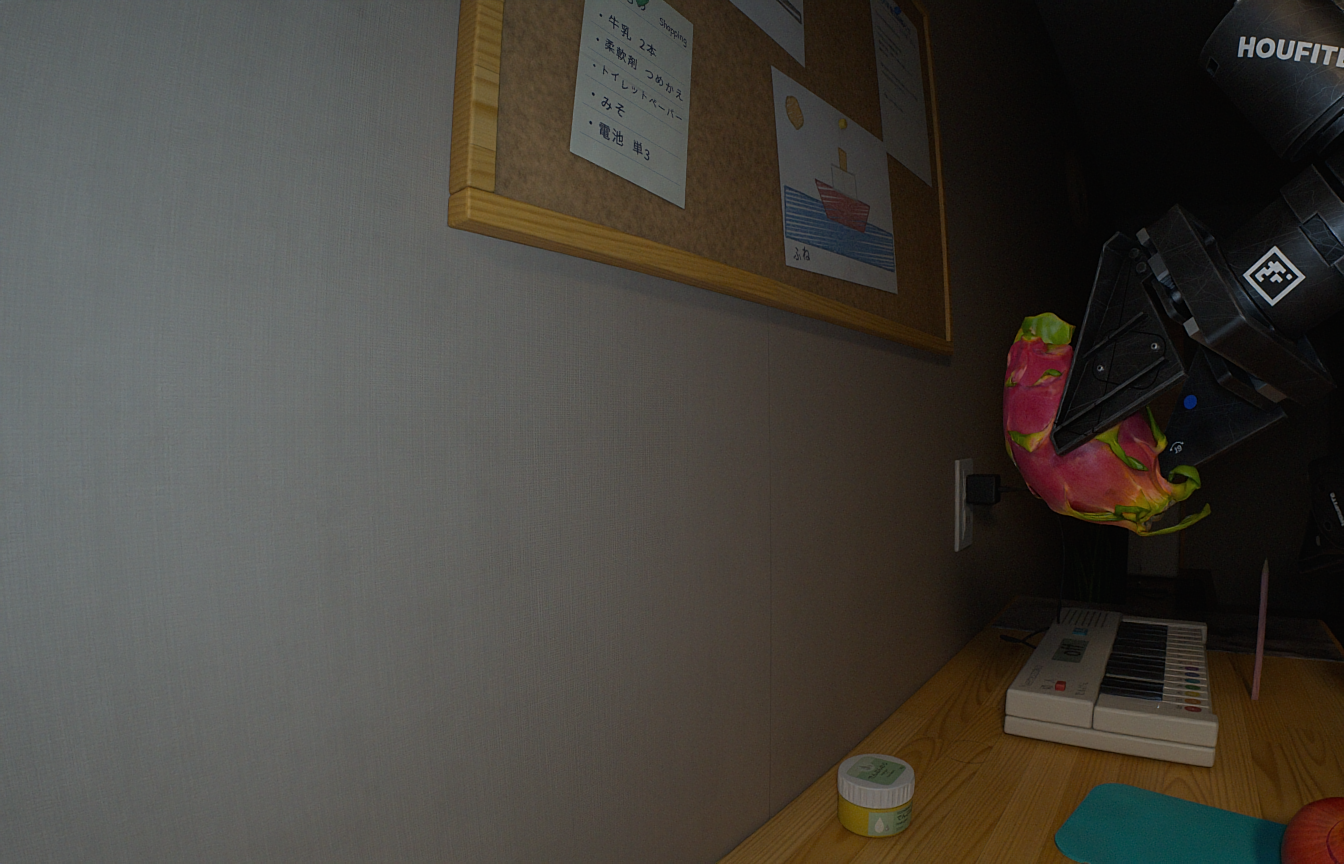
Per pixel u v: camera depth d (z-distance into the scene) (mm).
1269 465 3142
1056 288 1567
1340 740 486
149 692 187
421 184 270
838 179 551
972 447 906
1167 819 417
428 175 272
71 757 166
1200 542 3372
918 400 731
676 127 381
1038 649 697
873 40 633
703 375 424
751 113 448
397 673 260
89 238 174
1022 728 582
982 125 1031
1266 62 213
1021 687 594
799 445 519
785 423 502
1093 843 404
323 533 238
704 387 425
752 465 467
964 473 853
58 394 169
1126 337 282
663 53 372
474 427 293
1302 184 223
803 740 526
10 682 154
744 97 442
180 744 193
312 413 236
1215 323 234
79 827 165
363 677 248
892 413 669
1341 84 193
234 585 211
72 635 170
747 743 462
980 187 991
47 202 164
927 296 725
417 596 269
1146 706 528
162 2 184
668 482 397
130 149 182
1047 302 1446
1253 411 287
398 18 256
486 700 294
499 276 303
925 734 614
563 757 329
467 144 269
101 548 178
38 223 162
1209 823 403
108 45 172
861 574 610
